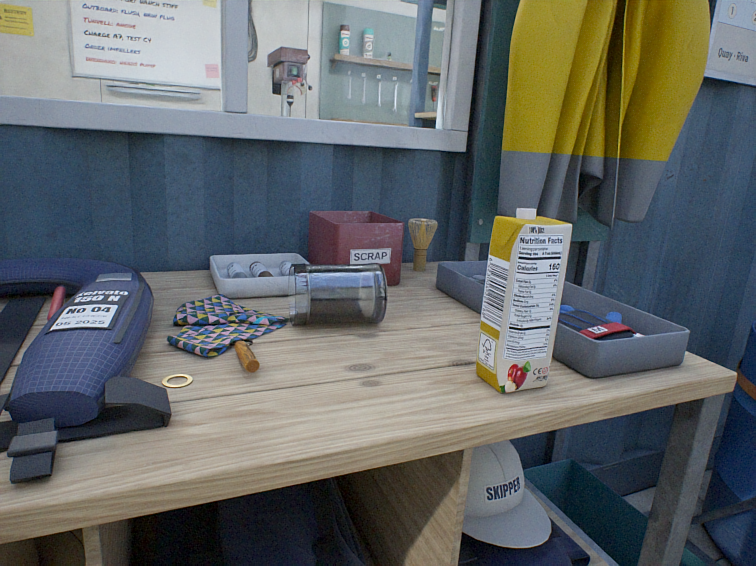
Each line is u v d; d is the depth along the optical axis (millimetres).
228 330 682
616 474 1685
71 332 493
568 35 929
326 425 482
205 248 980
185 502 401
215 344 626
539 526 767
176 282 892
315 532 682
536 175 1024
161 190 926
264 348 644
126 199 935
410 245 1156
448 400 545
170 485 392
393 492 719
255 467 418
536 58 933
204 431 458
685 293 1613
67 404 435
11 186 830
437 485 601
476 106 1116
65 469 395
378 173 1118
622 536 1305
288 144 1004
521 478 823
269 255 995
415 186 1122
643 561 767
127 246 956
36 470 372
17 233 851
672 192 1450
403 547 696
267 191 1033
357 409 514
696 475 707
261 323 711
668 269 1583
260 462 421
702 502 1722
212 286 884
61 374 444
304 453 437
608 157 1117
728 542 1454
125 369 486
